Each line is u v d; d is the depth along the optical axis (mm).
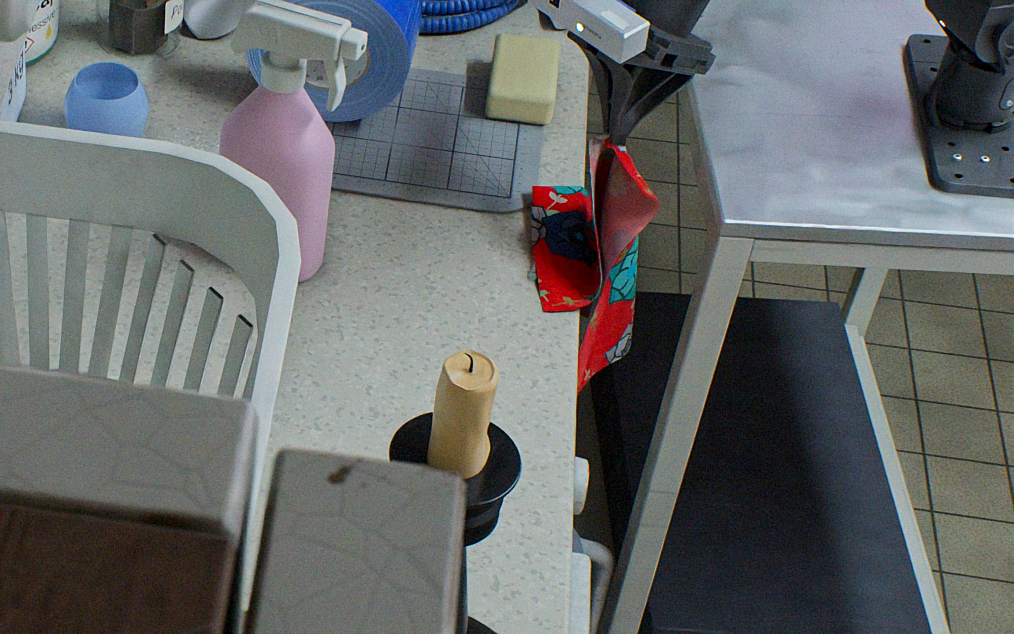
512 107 1741
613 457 2339
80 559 203
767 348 2409
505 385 1529
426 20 1840
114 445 214
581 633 1459
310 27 1456
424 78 1796
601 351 1712
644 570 1899
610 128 1560
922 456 2735
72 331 1461
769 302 2467
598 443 2430
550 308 1588
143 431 216
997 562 2608
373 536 210
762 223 1616
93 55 1813
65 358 1476
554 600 1383
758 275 2985
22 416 217
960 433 2768
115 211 1398
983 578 2588
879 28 1808
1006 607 2556
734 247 1633
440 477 216
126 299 1585
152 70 1799
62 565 202
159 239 1396
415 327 1571
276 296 1267
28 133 1376
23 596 199
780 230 1619
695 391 1741
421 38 1845
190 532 206
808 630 2111
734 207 1628
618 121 1550
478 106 1769
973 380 2841
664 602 2130
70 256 1425
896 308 2942
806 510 2228
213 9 1862
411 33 1692
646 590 1917
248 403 220
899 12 1826
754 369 2383
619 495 2296
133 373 1454
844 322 2594
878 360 2864
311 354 1547
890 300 2954
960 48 1661
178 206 1384
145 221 1399
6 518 206
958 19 1621
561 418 1506
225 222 1368
